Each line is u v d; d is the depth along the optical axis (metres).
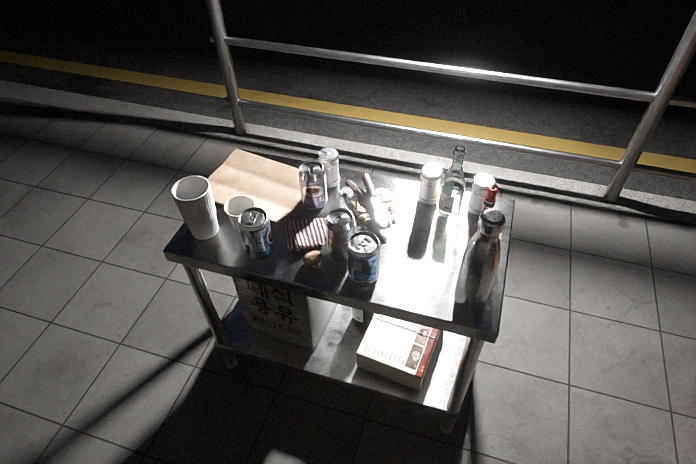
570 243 1.974
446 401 1.374
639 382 1.566
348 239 1.079
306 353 1.486
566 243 1.974
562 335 1.688
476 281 0.949
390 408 1.527
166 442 1.471
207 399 1.560
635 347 1.651
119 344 1.704
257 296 1.379
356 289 1.079
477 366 1.617
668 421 1.480
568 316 1.740
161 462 1.432
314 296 1.106
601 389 1.553
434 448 1.441
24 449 1.466
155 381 1.606
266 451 1.446
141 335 1.726
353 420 1.503
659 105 1.772
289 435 1.477
